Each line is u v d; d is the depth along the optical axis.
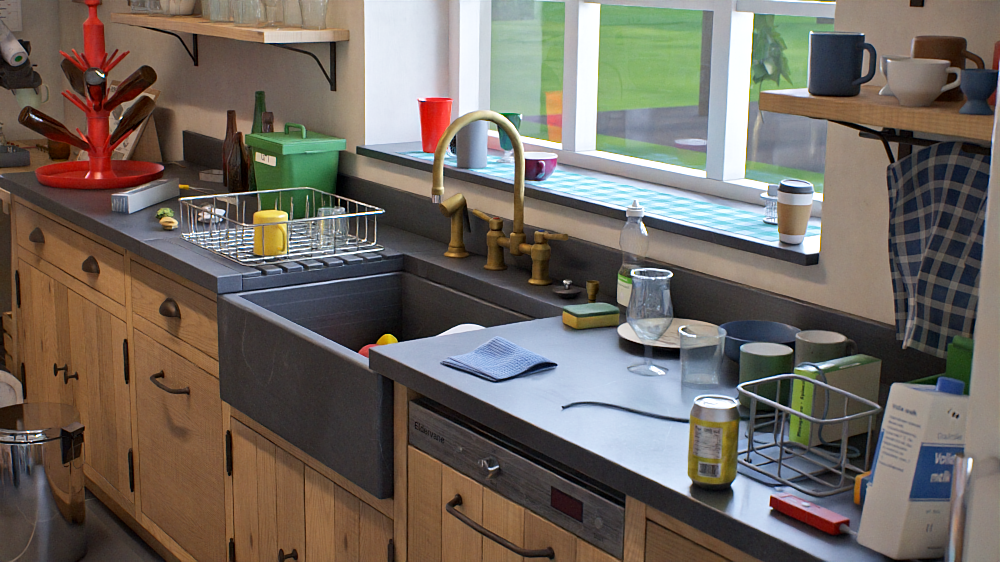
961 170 2.123
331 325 3.229
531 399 2.240
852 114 2.038
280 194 3.573
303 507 2.905
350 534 2.742
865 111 2.017
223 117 4.463
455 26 3.781
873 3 2.295
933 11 2.201
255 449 3.072
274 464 2.999
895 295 2.245
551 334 2.625
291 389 2.821
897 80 1.983
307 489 2.879
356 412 2.602
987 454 1.443
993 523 1.447
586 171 3.331
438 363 2.429
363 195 3.732
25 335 4.452
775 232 2.621
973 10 2.140
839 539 1.718
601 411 2.186
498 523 2.298
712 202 2.936
